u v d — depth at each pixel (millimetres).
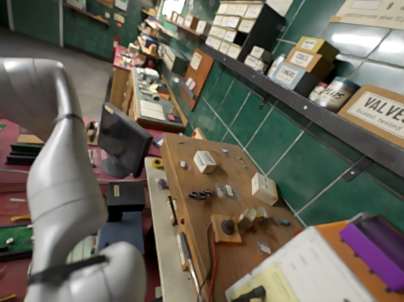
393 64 495
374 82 523
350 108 446
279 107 795
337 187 565
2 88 237
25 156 792
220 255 423
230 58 896
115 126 872
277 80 653
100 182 889
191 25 1496
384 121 392
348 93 474
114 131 887
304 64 580
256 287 279
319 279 219
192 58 1734
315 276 223
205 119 1369
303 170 665
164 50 2170
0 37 3474
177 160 655
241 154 917
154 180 736
